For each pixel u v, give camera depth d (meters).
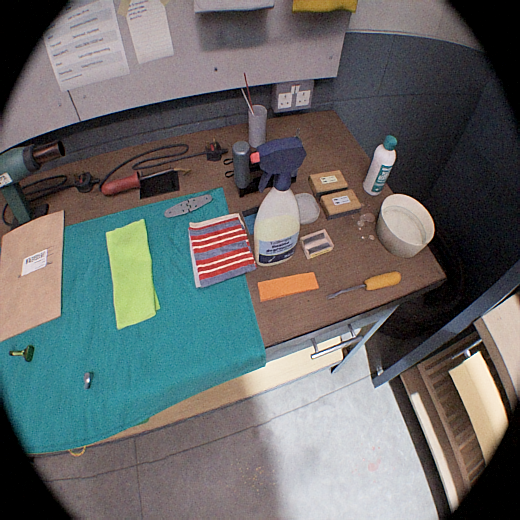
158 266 0.610
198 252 0.614
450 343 1.438
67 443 0.413
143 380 0.481
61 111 0.666
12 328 0.508
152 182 0.749
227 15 0.648
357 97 1.000
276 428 1.217
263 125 0.798
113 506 1.010
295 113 0.974
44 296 0.553
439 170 1.540
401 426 1.220
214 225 0.665
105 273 0.596
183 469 1.114
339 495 1.076
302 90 0.867
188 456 1.142
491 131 1.166
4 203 0.708
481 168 1.280
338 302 0.579
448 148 1.408
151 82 0.709
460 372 0.709
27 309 0.534
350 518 1.027
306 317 0.559
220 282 0.594
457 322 0.745
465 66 1.009
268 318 0.556
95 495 1.022
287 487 1.093
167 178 0.759
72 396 0.457
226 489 1.083
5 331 0.502
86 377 0.465
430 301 1.357
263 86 0.861
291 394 1.297
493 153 1.186
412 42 0.879
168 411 1.042
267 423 1.227
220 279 0.583
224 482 1.096
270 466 1.135
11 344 0.494
